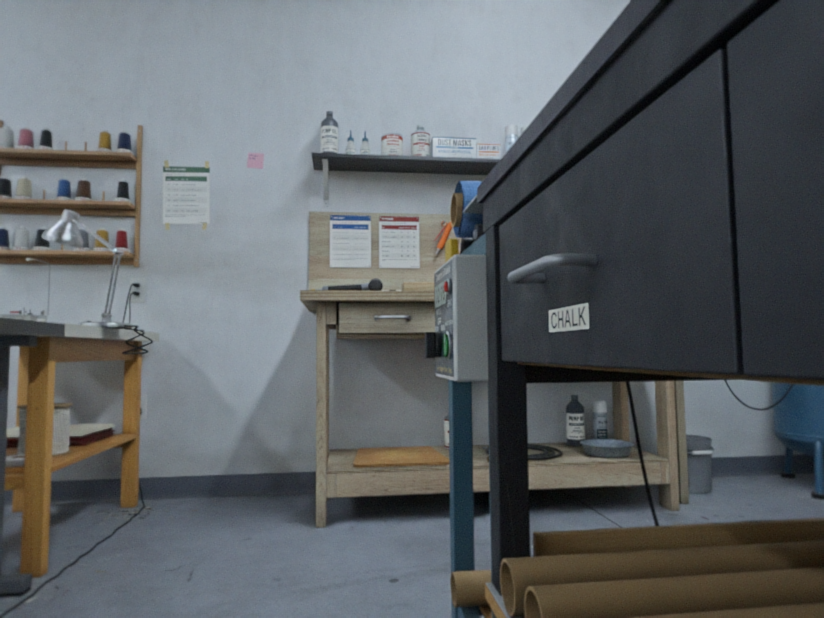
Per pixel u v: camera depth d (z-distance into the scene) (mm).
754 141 263
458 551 1064
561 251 495
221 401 2621
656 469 2296
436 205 2817
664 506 2339
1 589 1532
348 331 2180
